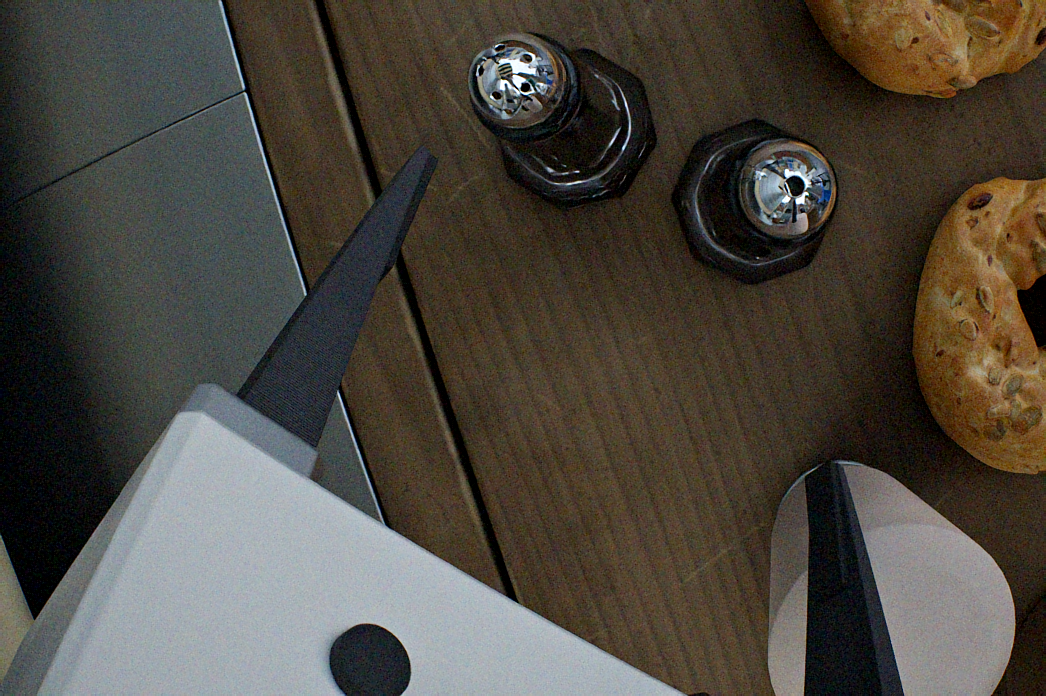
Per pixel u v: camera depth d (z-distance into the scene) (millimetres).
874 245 286
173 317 328
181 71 317
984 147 276
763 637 305
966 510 289
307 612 67
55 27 324
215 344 326
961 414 260
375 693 64
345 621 69
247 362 324
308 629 66
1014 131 274
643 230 297
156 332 330
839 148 284
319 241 315
